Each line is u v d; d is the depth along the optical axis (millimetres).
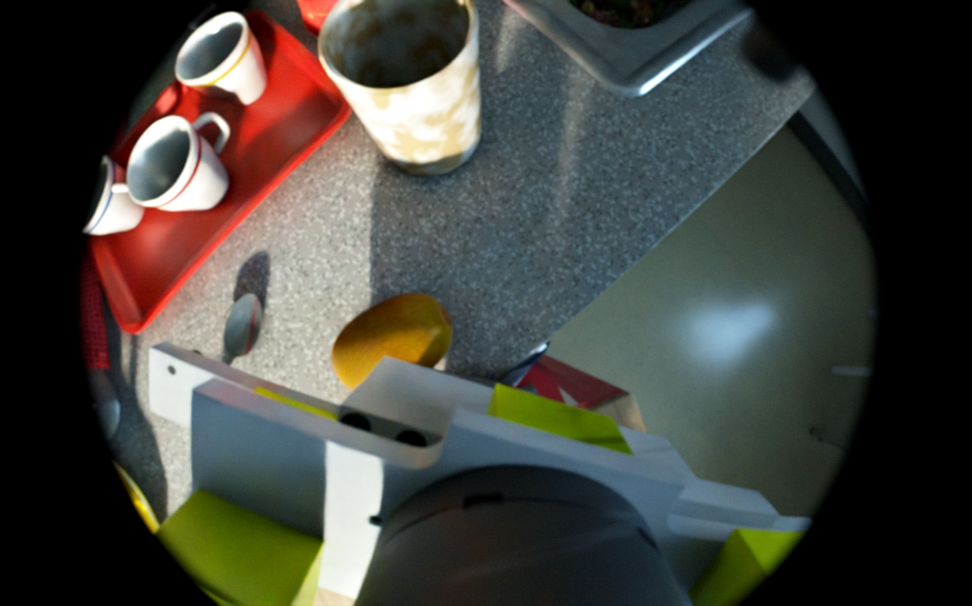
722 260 1124
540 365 850
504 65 256
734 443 1064
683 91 247
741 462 1056
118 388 248
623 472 58
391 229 247
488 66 256
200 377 81
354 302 244
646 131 245
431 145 205
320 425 63
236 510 63
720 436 1069
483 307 239
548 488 53
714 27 247
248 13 256
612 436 69
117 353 251
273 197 255
